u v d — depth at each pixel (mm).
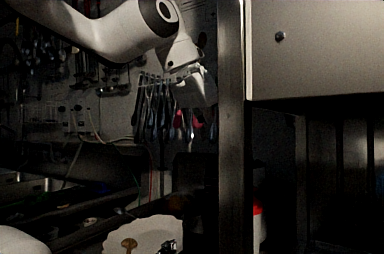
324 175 793
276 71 285
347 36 247
